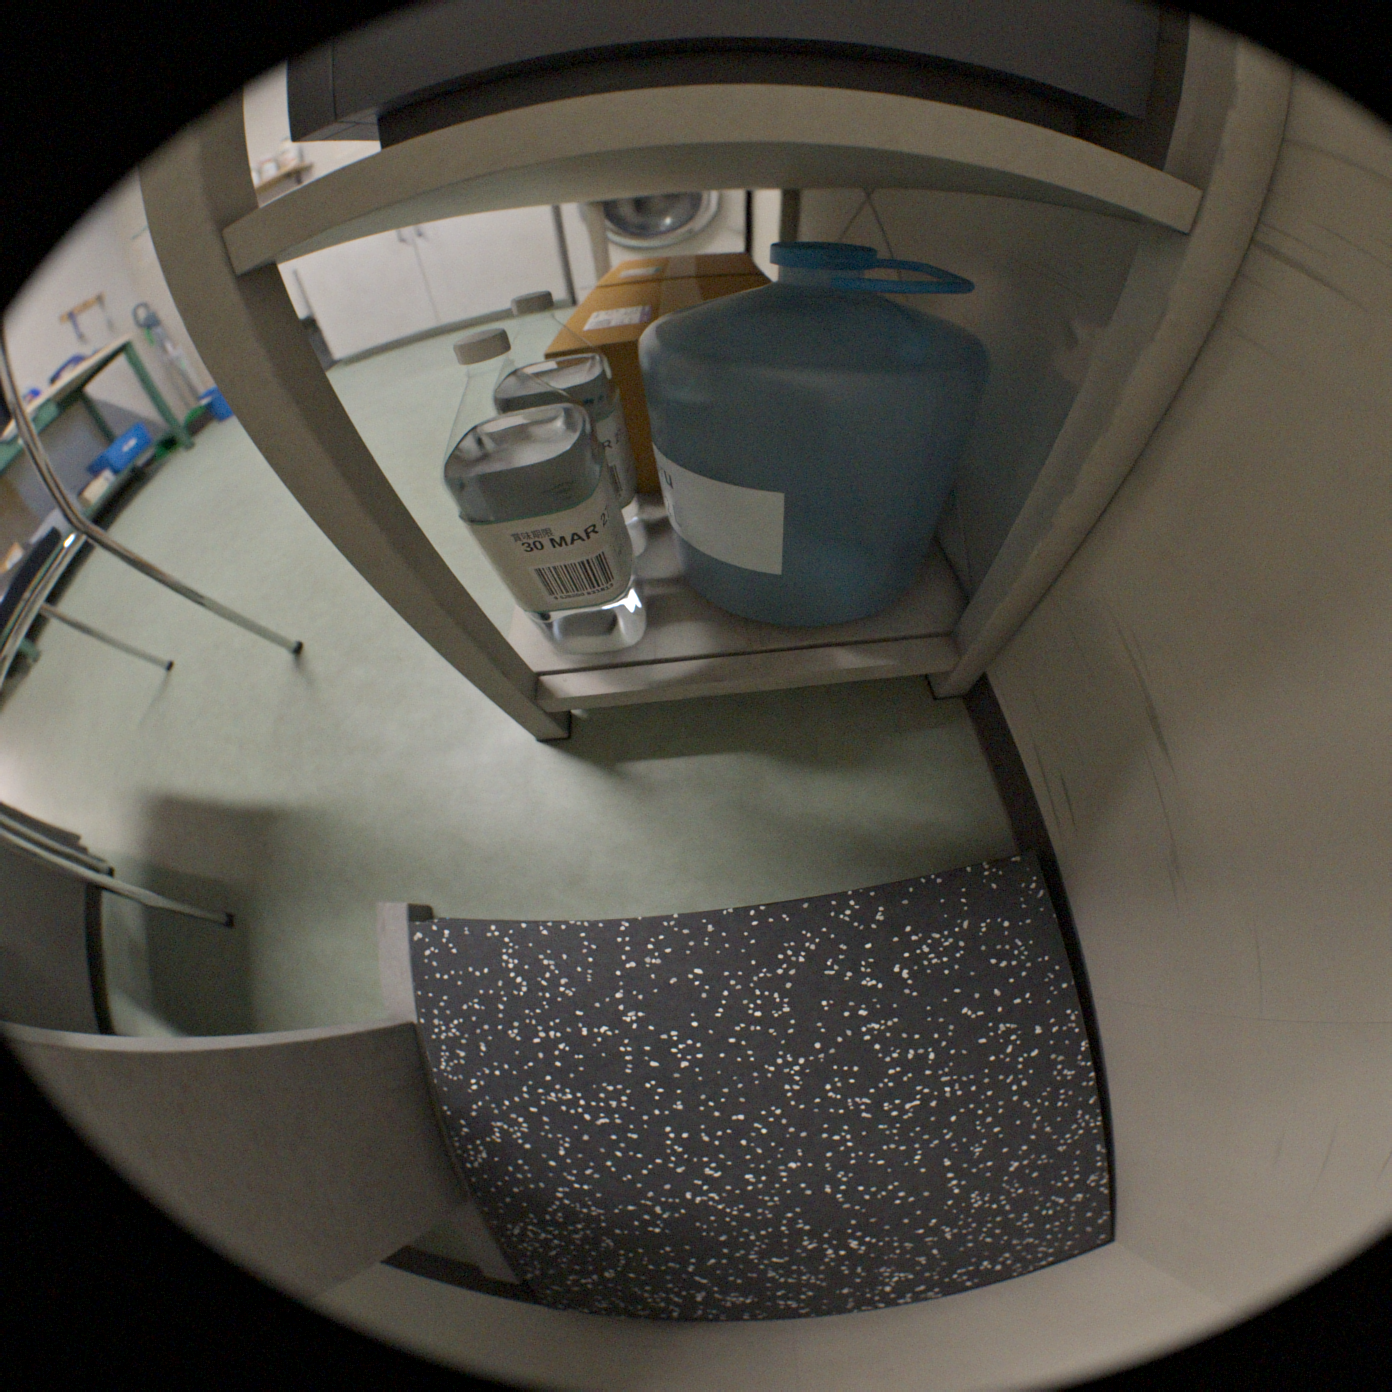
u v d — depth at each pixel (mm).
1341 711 143
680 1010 293
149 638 561
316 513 186
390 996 304
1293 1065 114
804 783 486
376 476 202
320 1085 154
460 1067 244
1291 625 167
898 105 66
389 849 420
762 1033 286
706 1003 298
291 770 455
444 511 716
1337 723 145
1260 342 126
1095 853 335
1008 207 226
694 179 273
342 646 560
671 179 251
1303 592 157
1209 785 226
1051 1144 218
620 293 528
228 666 533
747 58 59
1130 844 295
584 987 298
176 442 1303
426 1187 156
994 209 241
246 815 413
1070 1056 266
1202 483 199
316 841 412
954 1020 291
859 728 521
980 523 449
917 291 218
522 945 311
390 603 263
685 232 1173
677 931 327
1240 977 179
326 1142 117
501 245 1133
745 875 434
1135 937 279
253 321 85
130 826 358
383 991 305
